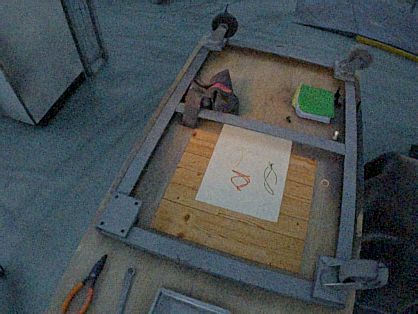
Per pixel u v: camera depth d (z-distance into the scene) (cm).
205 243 65.6
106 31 238.6
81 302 57.5
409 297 74.8
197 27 236.4
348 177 71.1
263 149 81.0
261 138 83.5
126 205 66.9
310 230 66.8
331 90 96.2
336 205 70.5
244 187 74.0
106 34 235.4
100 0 282.7
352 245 60.4
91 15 180.3
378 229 78.1
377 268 43.5
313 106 85.7
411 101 183.5
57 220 134.9
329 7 260.3
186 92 95.7
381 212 78.6
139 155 76.3
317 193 72.7
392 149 157.4
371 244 89.4
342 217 64.7
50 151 160.5
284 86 97.1
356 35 227.7
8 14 115.8
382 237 83.9
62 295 58.2
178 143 83.0
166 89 188.7
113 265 62.7
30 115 155.8
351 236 61.7
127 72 201.0
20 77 139.2
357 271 45.4
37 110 160.3
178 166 78.2
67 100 185.8
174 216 69.7
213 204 71.4
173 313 56.3
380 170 99.2
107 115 176.1
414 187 78.9
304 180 74.9
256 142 82.6
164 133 85.3
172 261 63.1
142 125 170.3
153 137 79.8
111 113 177.0
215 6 261.2
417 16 267.7
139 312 56.7
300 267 61.7
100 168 152.9
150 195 73.3
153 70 201.3
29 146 163.2
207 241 65.9
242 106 91.4
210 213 70.1
